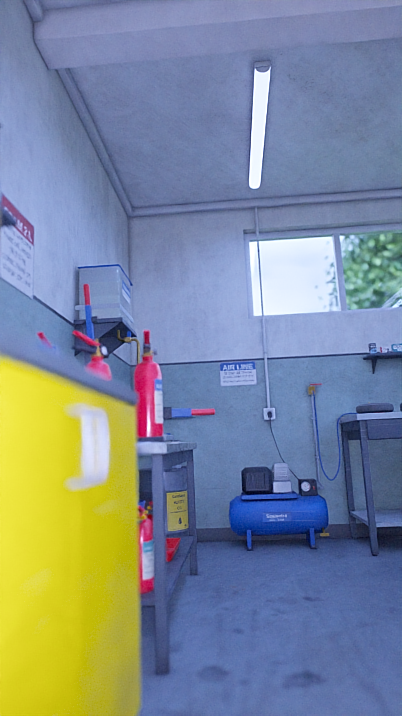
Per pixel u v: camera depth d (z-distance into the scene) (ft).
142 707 4.502
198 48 7.497
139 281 13.230
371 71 8.811
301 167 11.823
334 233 13.394
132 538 3.923
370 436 10.134
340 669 5.074
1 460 1.815
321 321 12.690
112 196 11.817
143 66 8.467
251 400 12.453
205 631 6.253
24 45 6.873
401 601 7.065
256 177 11.773
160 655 5.159
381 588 7.704
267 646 5.717
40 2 7.176
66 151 8.486
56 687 2.219
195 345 12.811
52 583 2.236
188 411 7.169
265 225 13.261
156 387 5.972
